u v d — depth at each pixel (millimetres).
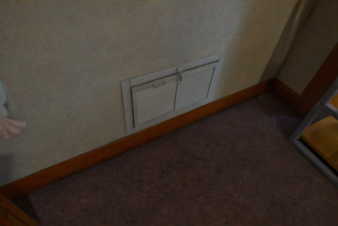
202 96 903
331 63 889
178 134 953
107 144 793
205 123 1008
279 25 859
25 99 516
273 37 895
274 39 909
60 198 731
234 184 810
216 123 1013
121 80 630
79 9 446
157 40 601
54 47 471
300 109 1077
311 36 933
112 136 782
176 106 852
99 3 459
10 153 598
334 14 836
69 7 434
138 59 611
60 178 764
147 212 720
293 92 1085
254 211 747
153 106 773
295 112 1102
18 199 719
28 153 632
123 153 867
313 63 963
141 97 710
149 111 782
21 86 490
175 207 737
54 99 557
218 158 883
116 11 488
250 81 1050
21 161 638
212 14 641
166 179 804
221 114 1056
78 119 644
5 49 425
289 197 790
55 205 714
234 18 701
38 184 724
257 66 987
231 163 871
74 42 486
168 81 723
